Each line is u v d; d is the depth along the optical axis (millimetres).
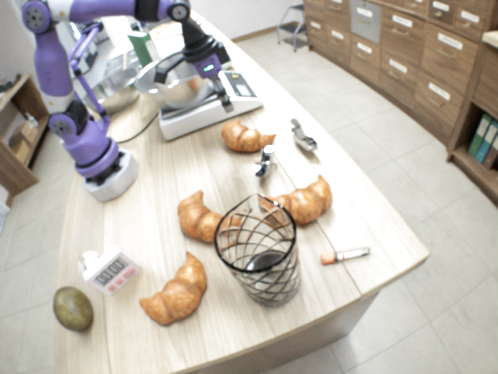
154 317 367
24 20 308
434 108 1486
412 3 1234
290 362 1012
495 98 957
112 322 408
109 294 438
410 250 385
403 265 373
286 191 516
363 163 1624
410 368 867
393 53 1621
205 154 649
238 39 3428
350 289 372
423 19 1220
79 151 517
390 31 1538
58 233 1806
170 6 357
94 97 640
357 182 494
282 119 664
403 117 1822
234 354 358
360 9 1696
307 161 555
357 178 500
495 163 1229
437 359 854
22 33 2291
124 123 844
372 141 1729
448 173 1425
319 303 370
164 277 450
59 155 2598
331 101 2109
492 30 882
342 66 2396
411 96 1652
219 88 484
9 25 2149
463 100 1230
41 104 2886
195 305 379
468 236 1152
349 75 2331
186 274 394
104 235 542
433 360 857
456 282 1033
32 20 311
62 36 3853
